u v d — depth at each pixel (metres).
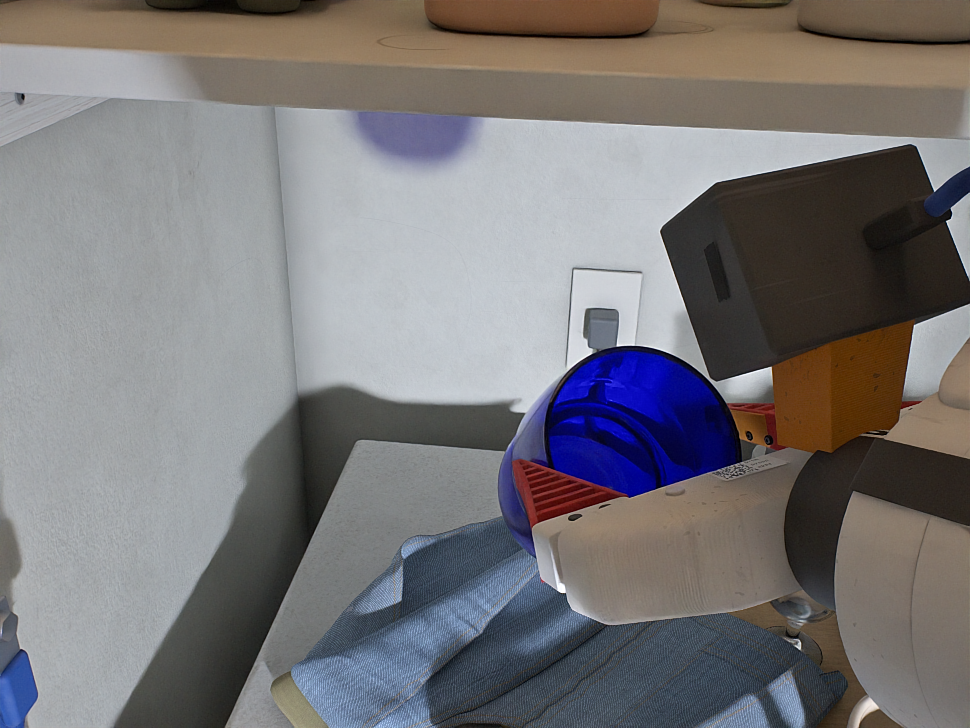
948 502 0.186
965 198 0.872
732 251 0.232
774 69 0.370
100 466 0.628
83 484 0.608
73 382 0.587
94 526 0.627
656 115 0.365
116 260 0.628
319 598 0.744
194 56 0.377
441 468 0.909
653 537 0.249
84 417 0.603
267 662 0.683
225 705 0.906
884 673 0.201
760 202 0.235
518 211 0.931
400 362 1.027
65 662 0.604
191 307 0.754
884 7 0.425
